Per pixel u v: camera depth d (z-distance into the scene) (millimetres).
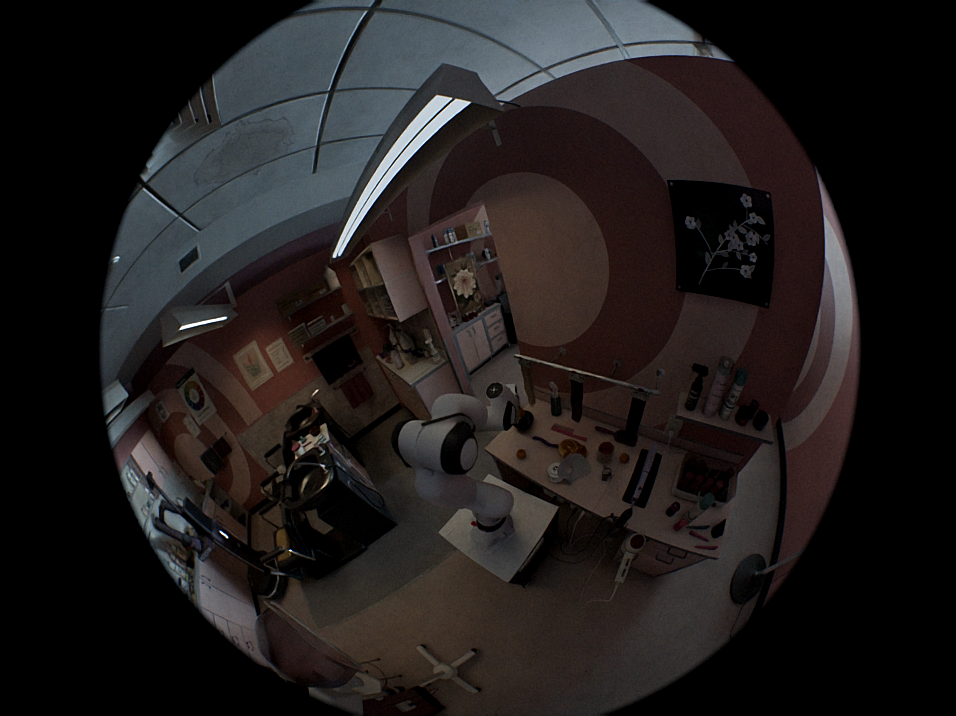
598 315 835
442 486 430
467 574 1076
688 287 483
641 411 706
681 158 290
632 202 506
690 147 241
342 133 888
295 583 776
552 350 1127
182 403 829
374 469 2196
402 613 767
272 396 1853
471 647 512
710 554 239
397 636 563
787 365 213
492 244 3782
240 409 1527
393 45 265
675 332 602
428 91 269
